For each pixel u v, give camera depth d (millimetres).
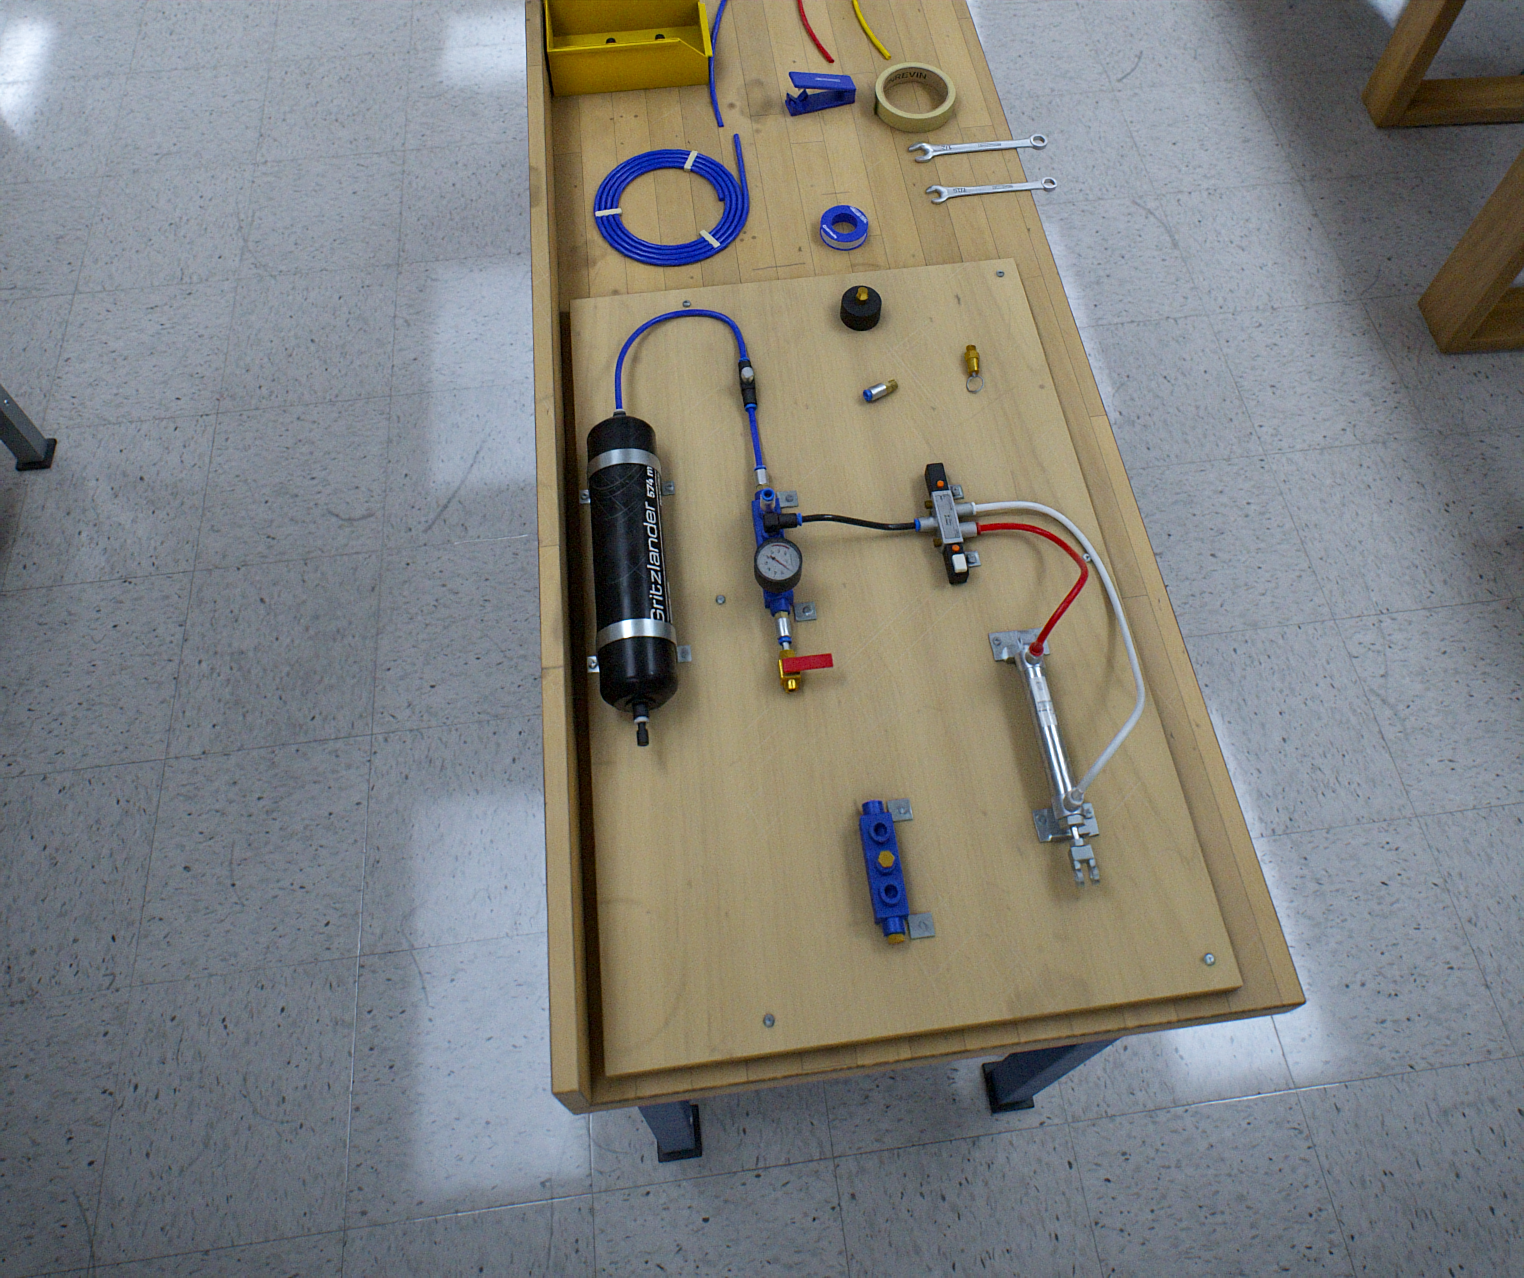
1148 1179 1640
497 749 1966
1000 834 1024
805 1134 1668
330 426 2313
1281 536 2187
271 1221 1611
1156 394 2360
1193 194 2658
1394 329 2451
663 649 1057
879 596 1146
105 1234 1602
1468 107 2733
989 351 1307
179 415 2326
